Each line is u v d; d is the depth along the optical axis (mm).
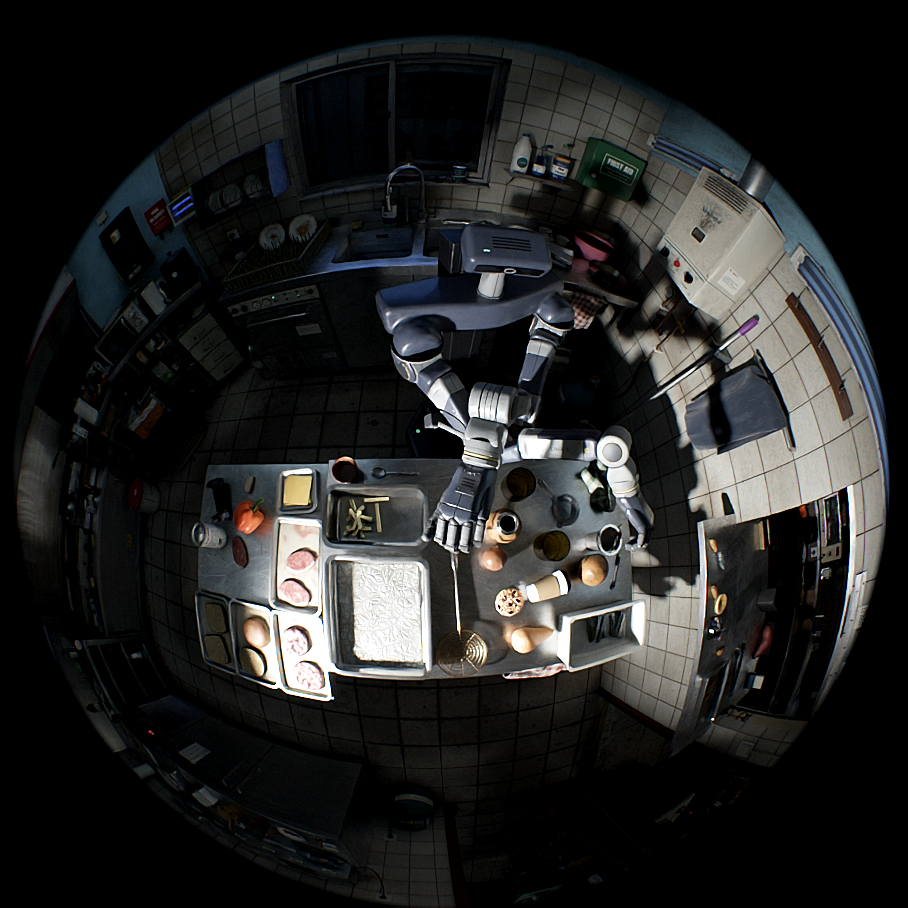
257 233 995
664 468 1093
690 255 497
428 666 563
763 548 592
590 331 1666
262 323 1148
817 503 705
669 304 880
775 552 1075
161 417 1108
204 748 497
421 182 880
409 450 1644
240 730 887
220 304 947
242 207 673
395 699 1263
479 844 699
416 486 663
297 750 929
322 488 748
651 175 525
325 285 1050
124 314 589
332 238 1093
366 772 1033
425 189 970
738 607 545
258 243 998
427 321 578
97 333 506
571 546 710
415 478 735
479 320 611
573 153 622
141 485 1207
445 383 634
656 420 1137
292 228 971
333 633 579
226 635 578
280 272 926
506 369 1875
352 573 648
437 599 651
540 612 654
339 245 1058
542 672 666
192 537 563
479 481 421
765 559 604
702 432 735
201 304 1162
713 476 778
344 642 591
